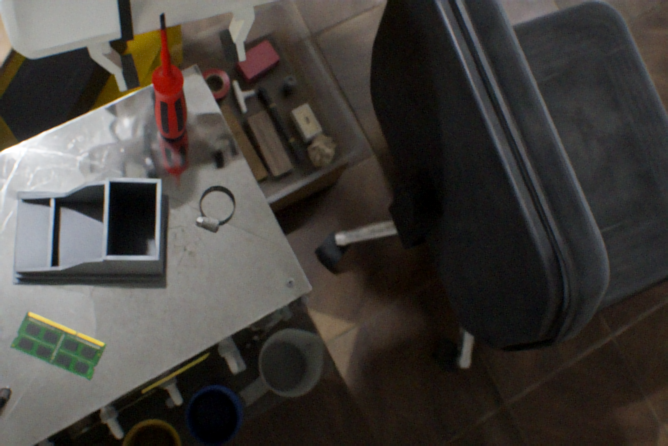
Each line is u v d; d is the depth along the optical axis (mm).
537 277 730
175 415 1200
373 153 1676
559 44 1268
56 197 620
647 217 1230
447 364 1550
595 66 1267
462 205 875
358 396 1563
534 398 1631
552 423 1628
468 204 853
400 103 972
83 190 601
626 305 1714
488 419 1604
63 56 1333
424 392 1590
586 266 701
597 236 706
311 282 1592
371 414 1561
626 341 1696
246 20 532
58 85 1322
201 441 1101
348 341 1582
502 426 1607
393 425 1565
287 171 1449
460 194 868
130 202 640
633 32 1858
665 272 1235
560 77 1251
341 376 1566
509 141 721
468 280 957
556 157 711
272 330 1253
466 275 958
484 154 751
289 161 1449
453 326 1630
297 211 1616
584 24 1287
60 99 1318
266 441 1513
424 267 1643
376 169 1667
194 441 1197
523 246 737
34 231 624
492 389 1618
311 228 1614
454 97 776
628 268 1214
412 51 853
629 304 1715
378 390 1573
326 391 1554
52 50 494
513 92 718
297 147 1463
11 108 1299
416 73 867
